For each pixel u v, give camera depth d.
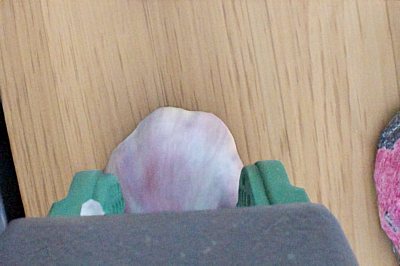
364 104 0.146
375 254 0.152
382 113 0.145
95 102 0.160
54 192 0.168
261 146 0.153
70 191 0.093
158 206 0.119
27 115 0.165
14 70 0.164
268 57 0.149
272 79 0.150
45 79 0.162
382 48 0.143
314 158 0.151
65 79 0.161
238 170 0.129
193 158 0.122
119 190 0.106
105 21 0.156
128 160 0.126
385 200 0.135
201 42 0.152
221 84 0.153
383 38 0.142
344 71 0.146
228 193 0.123
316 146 0.150
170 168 0.120
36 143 0.166
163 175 0.119
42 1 0.158
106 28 0.156
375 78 0.144
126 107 0.159
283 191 0.090
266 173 0.096
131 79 0.157
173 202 0.118
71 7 0.157
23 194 0.170
